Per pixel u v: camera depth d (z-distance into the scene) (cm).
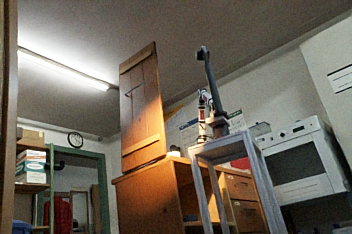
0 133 132.3
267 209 173.2
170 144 441.7
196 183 193.0
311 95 340.2
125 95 256.5
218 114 207.4
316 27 354.4
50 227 355.5
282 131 300.4
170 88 415.0
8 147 129.9
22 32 288.3
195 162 197.4
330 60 292.8
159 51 341.7
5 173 125.2
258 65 385.9
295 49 362.6
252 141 195.6
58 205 540.2
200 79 407.7
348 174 290.3
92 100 409.6
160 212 207.4
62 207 544.8
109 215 468.1
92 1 268.9
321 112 330.4
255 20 324.9
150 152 222.0
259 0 301.2
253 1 300.8
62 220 537.1
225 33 334.2
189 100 438.7
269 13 319.6
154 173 218.0
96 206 606.4
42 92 375.7
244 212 265.4
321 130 280.6
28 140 380.9
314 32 354.4
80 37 303.9
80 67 344.5
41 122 439.7
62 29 291.6
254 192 295.9
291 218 322.8
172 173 208.5
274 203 205.6
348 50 286.0
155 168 218.5
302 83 348.8
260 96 374.9
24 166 361.6
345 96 278.5
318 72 296.5
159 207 208.8
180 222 196.4
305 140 286.5
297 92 349.8
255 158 183.2
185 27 315.1
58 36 298.6
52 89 373.3
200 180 192.7
